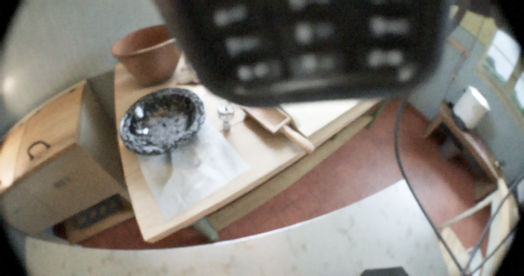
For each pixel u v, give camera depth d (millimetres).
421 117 1951
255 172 384
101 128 633
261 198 977
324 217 292
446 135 1676
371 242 260
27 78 337
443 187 1258
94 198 550
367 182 1278
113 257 198
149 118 441
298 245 258
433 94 1690
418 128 1816
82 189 483
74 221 692
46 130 368
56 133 370
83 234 665
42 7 238
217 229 839
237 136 443
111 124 803
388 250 246
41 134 353
